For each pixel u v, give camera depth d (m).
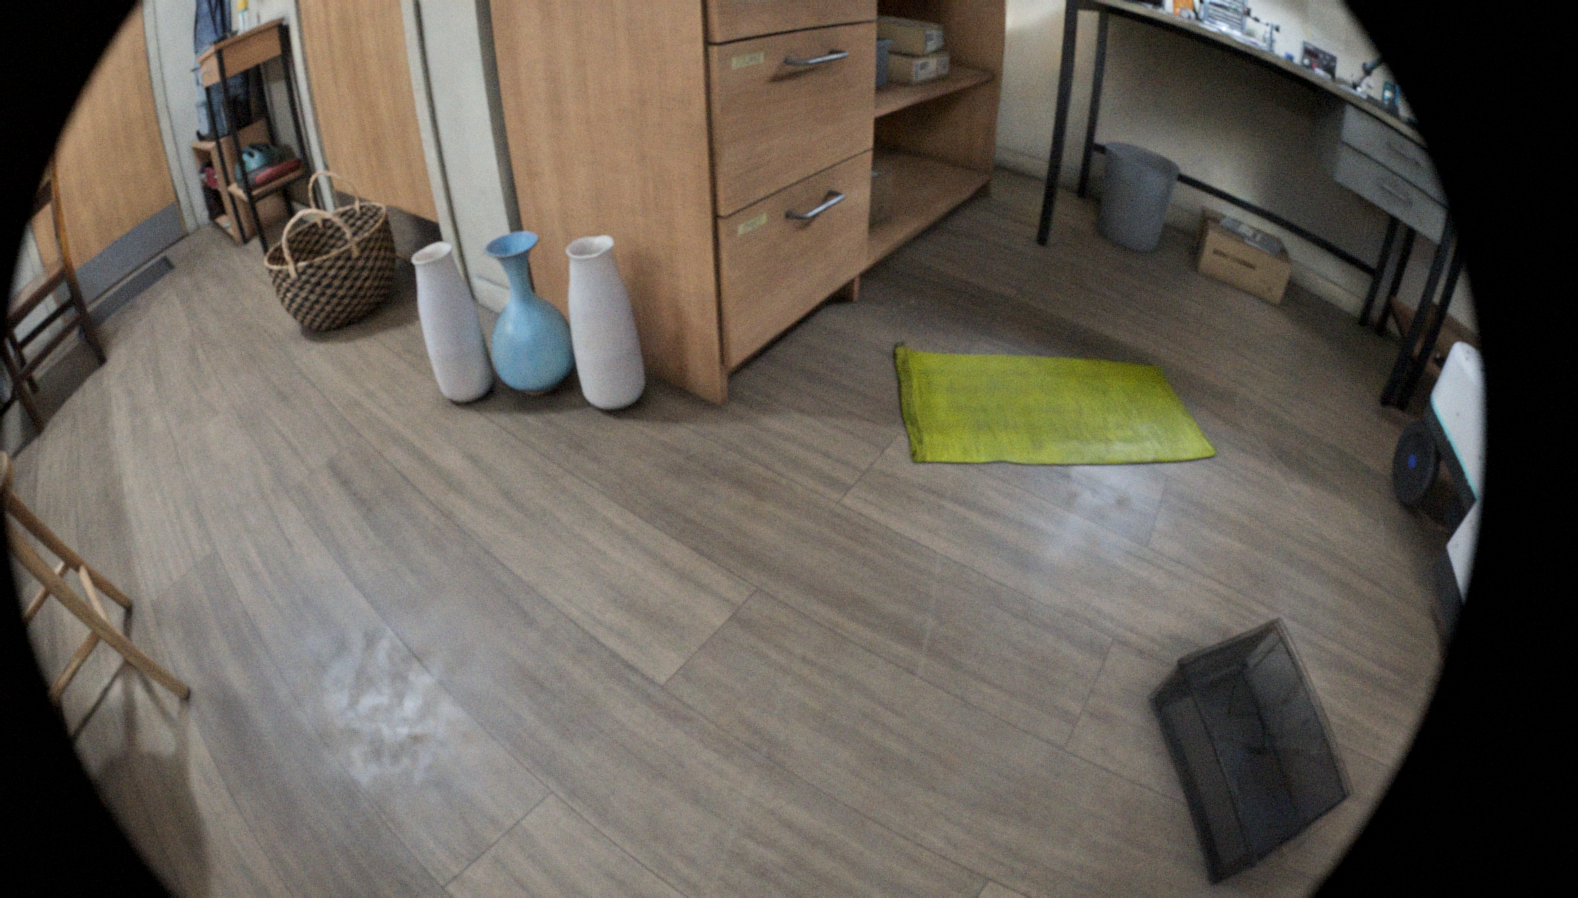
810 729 0.731
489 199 1.251
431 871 0.571
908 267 1.552
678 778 0.686
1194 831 0.548
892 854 0.603
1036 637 0.803
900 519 0.972
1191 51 1.459
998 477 1.027
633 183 1.002
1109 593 0.842
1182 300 1.470
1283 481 0.973
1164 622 0.792
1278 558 0.844
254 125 1.895
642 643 0.827
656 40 0.811
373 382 1.275
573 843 0.619
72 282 1.262
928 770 0.679
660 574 0.911
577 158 1.047
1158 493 0.979
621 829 0.636
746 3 0.773
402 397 1.231
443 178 1.308
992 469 1.041
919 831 0.621
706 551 0.940
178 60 1.835
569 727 0.734
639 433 1.130
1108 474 1.019
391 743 0.696
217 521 0.972
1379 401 1.146
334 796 0.625
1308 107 1.267
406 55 1.167
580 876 0.588
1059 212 1.859
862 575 0.899
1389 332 1.389
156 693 0.680
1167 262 1.636
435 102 1.186
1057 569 0.884
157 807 0.531
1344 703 0.612
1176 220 1.825
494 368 1.289
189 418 1.216
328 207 1.879
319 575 0.895
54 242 1.630
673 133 0.895
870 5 0.991
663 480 1.047
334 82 1.450
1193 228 1.796
